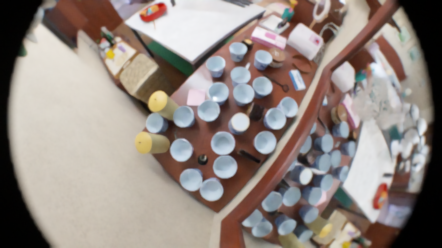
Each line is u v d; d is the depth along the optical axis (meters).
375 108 0.092
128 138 0.487
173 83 1.410
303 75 0.557
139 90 0.818
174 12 0.770
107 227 0.107
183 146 0.488
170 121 0.520
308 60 0.564
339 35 0.414
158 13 0.711
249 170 0.465
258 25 0.650
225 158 0.474
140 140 0.351
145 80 0.807
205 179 0.462
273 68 0.567
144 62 0.846
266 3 1.851
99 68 0.785
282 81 0.549
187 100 0.539
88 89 0.410
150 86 0.898
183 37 0.676
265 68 0.567
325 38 0.612
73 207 0.071
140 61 0.851
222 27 0.687
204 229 0.322
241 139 0.495
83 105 0.307
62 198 0.059
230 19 0.710
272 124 0.498
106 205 0.150
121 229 0.130
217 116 0.474
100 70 0.779
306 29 0.536
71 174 0.115
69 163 0.126
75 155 0.158
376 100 0.093
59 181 0.074
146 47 1.294
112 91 0.738
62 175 0.089
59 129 0.138
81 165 0.160
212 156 0.483
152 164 0.486
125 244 0.104
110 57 0.904
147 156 0.509
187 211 0.367
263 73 0.561
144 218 0.208
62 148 0.125
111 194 0.188
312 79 0.556
